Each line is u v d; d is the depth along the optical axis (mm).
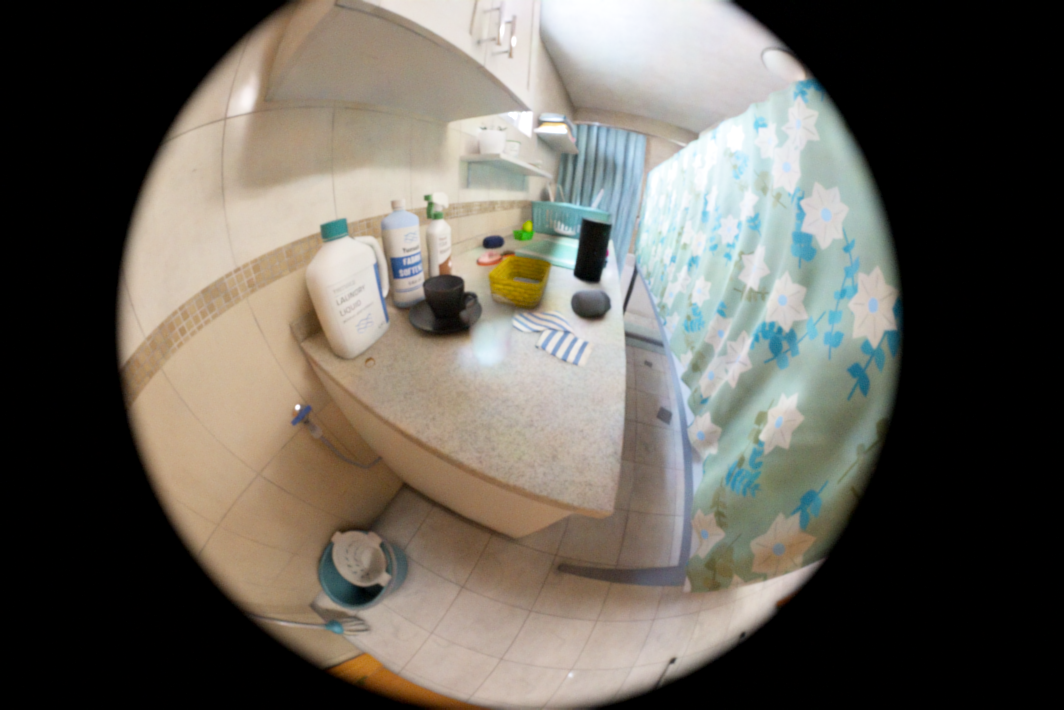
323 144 250
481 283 626
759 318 184
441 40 126
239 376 210
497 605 396
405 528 654
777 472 71
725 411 210
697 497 175
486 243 917
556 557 596
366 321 344
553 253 943
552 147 1565
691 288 426
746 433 156
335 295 271
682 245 502
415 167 515
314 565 262
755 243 198
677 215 581
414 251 434
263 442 250
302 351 365
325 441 395
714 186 313
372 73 166
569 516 767
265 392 272
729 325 271
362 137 323
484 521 570
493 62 225
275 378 298
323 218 335
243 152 102
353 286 299
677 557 458
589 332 451
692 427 273
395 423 250
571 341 414
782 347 131
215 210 102
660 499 766
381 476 689
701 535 126
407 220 388
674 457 965
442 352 374
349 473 525
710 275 347
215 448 118
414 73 207
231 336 191
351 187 367
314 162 255
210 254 120
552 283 658
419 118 432
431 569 511
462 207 799
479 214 930
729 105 586
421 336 407
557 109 1416
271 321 280
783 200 107
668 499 754
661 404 1323
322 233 246
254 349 246
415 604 342
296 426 350
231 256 165
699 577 71
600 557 570
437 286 448
